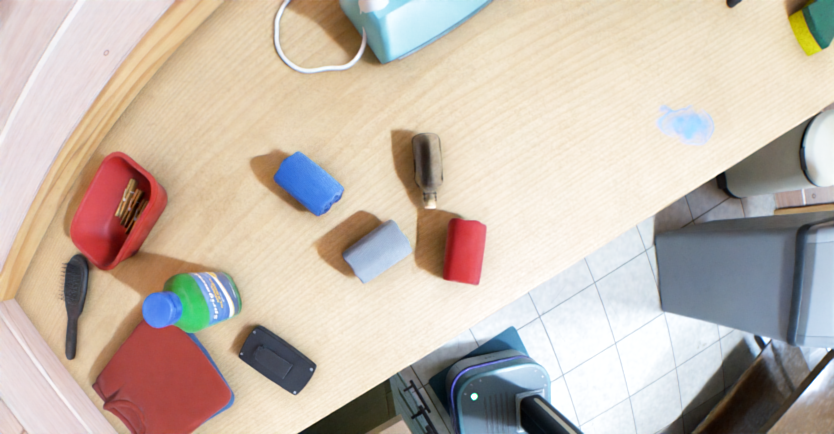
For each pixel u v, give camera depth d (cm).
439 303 44.5
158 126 39.9
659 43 16.0
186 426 60.8
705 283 63.5
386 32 23.8
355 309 48.3
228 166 41.7
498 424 114.1
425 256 41.9
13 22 16.8
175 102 37.5
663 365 100.1
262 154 39.9
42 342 65.3
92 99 34.4
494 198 35.3
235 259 48.7
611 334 104.0
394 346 49.4
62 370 67.2
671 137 21.7
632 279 90.9
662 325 93.4
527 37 22.3
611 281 94.8
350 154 37.5
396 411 70.9
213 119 38.3
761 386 72.6
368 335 49.6
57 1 17.6
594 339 107.6
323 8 26.8
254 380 58.0
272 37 30.3
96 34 24.3
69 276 54.0
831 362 41.0
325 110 34.9
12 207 42.0
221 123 38.4
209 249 48.7
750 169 44.3
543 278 38.2
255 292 50.6
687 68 16.0
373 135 35.4
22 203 43.0
